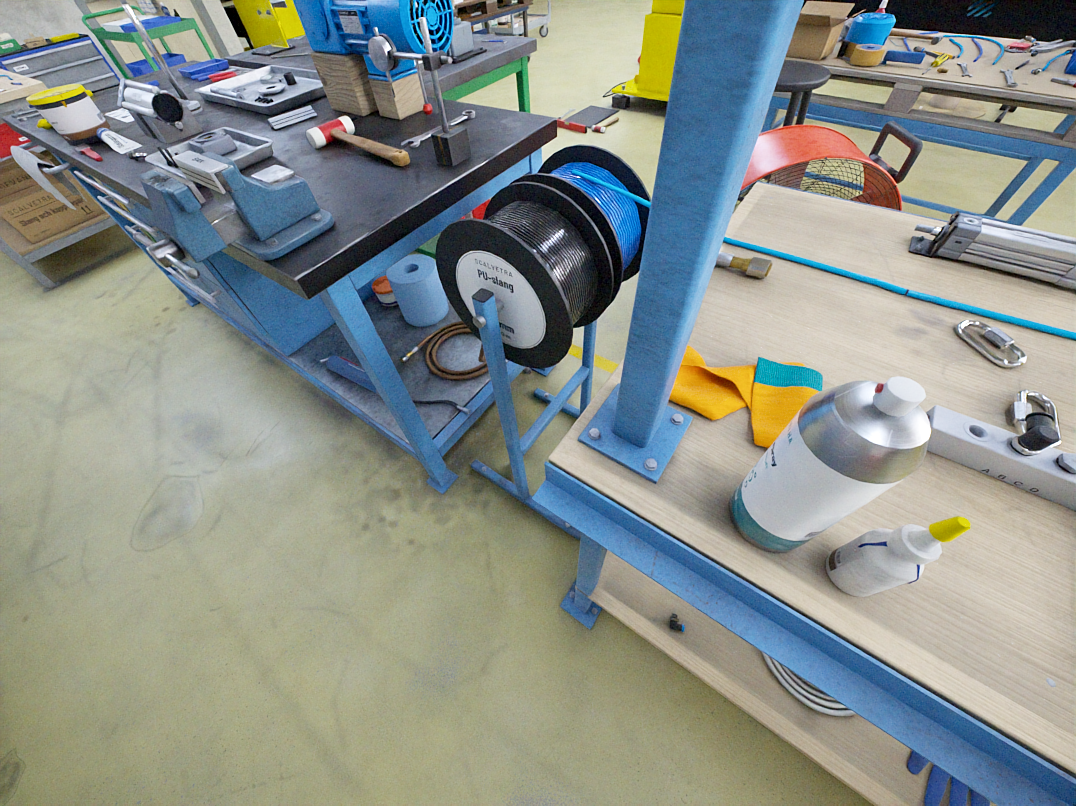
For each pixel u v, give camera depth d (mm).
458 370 1428
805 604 313
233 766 941
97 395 1756
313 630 1113
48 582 1249
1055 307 487
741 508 333
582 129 3168
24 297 2313
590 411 443
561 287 620
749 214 667
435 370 1415
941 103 2954
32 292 2340
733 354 479
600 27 5517
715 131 181
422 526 1277
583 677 1002
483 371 1399
